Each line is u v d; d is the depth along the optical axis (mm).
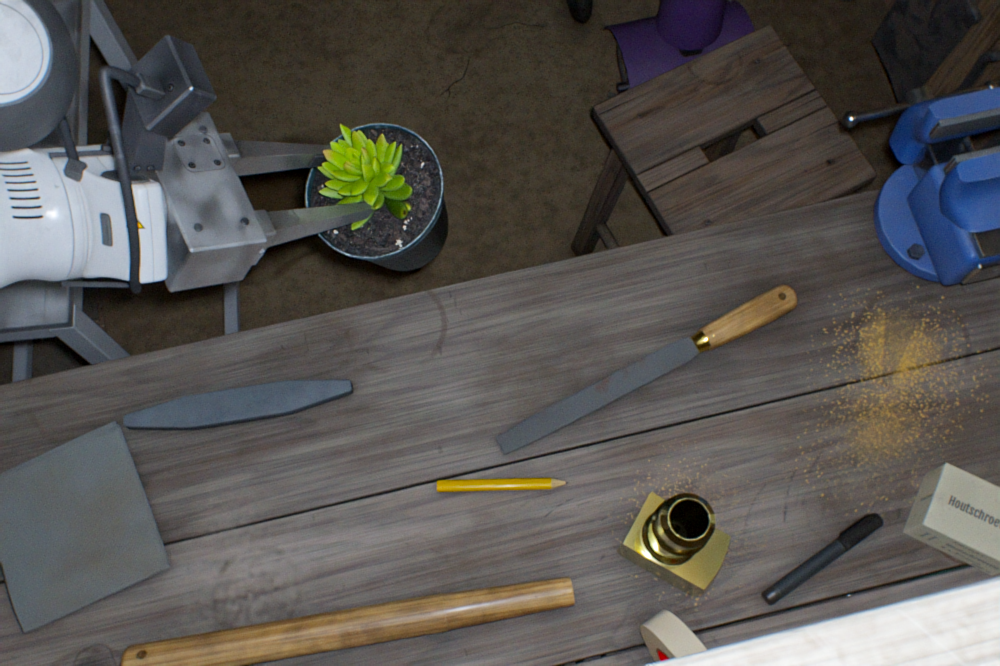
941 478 943
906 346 1037
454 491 996
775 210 1484
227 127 2130
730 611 958
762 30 1580
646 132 1527
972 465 998
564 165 2092
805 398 1021
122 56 1329
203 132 740
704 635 951
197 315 1999
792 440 1008
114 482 997
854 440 1007
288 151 799
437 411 1022
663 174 1505
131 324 1995
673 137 1524
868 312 1049
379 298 2006
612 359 1037
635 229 2046
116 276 657
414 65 2171
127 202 593
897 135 1017
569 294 1059
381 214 849
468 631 955
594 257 1072
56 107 571
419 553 978
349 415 1022
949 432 1009
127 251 643
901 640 159
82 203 649
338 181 817
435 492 996
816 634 160
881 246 1072
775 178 1500
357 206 812
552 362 1036
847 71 2154
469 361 1038
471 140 2113
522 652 948
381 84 2158
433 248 906
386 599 965
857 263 1066
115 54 1324
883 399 1020
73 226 647
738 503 989
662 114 1536
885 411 1016
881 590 962
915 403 1018
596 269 1068
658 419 1016
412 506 992
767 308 1019
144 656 932
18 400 1031
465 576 971
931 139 929
